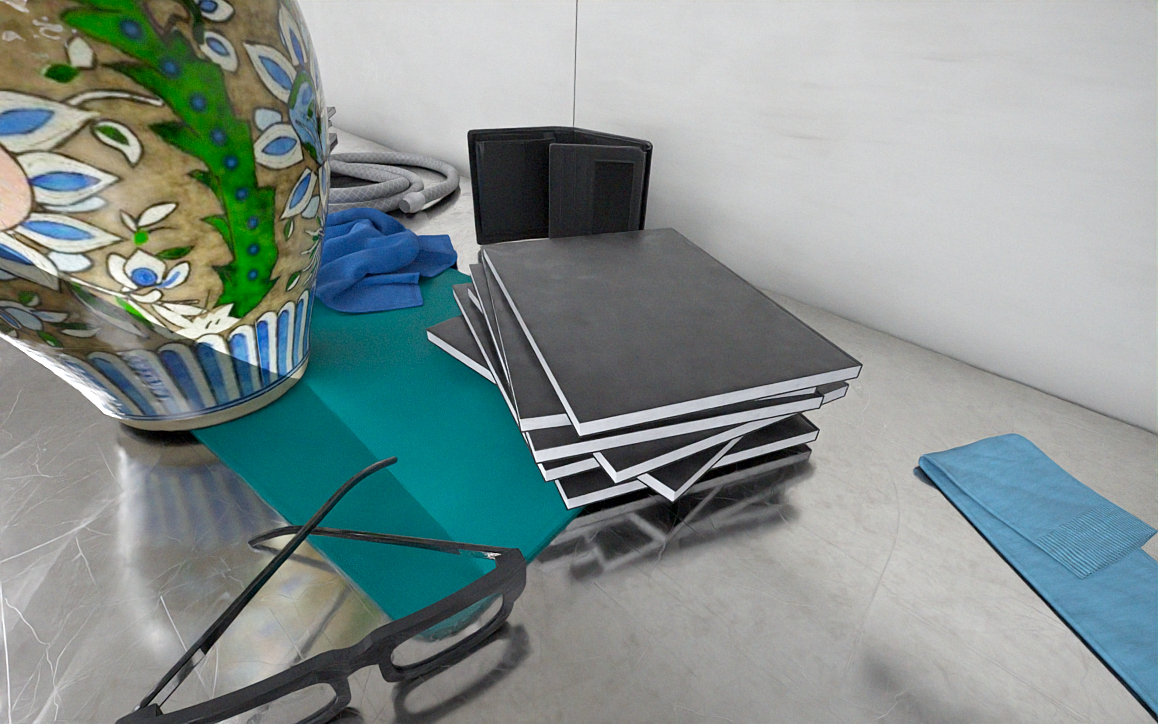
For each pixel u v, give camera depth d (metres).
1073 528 0.290
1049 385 0.406
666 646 0.232
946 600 0.256
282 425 0.334
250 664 0.219
